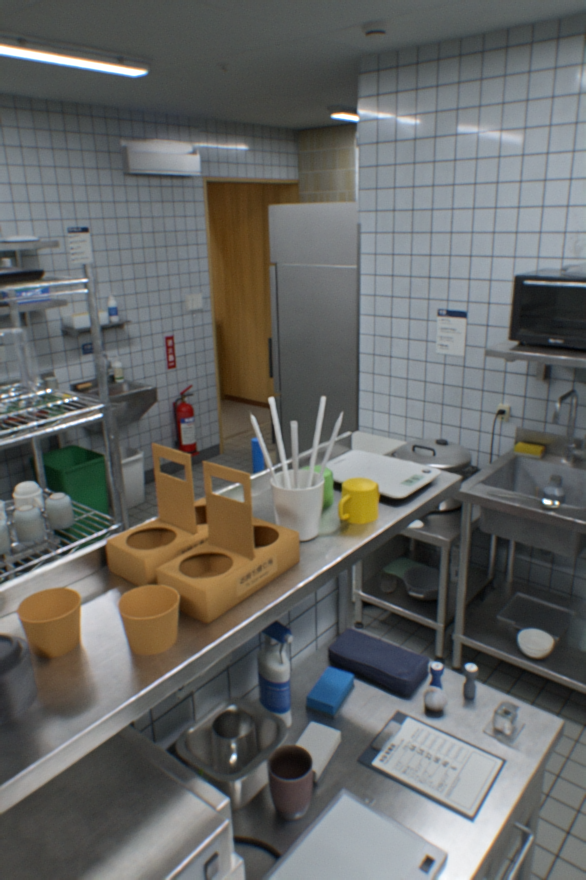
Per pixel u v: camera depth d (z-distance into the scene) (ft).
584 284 7.194
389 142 9.615
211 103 13.092
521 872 4.796
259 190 19.479
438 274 9.678
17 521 6.010
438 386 10.175
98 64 8.805
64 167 12.691
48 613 2.841
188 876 2.263
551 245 8.557
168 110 13.809
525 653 8.301
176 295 15.416
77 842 2.320
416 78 9.105
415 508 3.964
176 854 2.267
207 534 3.381
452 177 9.155
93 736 2.327
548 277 7.554
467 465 9.118
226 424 20.134
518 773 4.005
